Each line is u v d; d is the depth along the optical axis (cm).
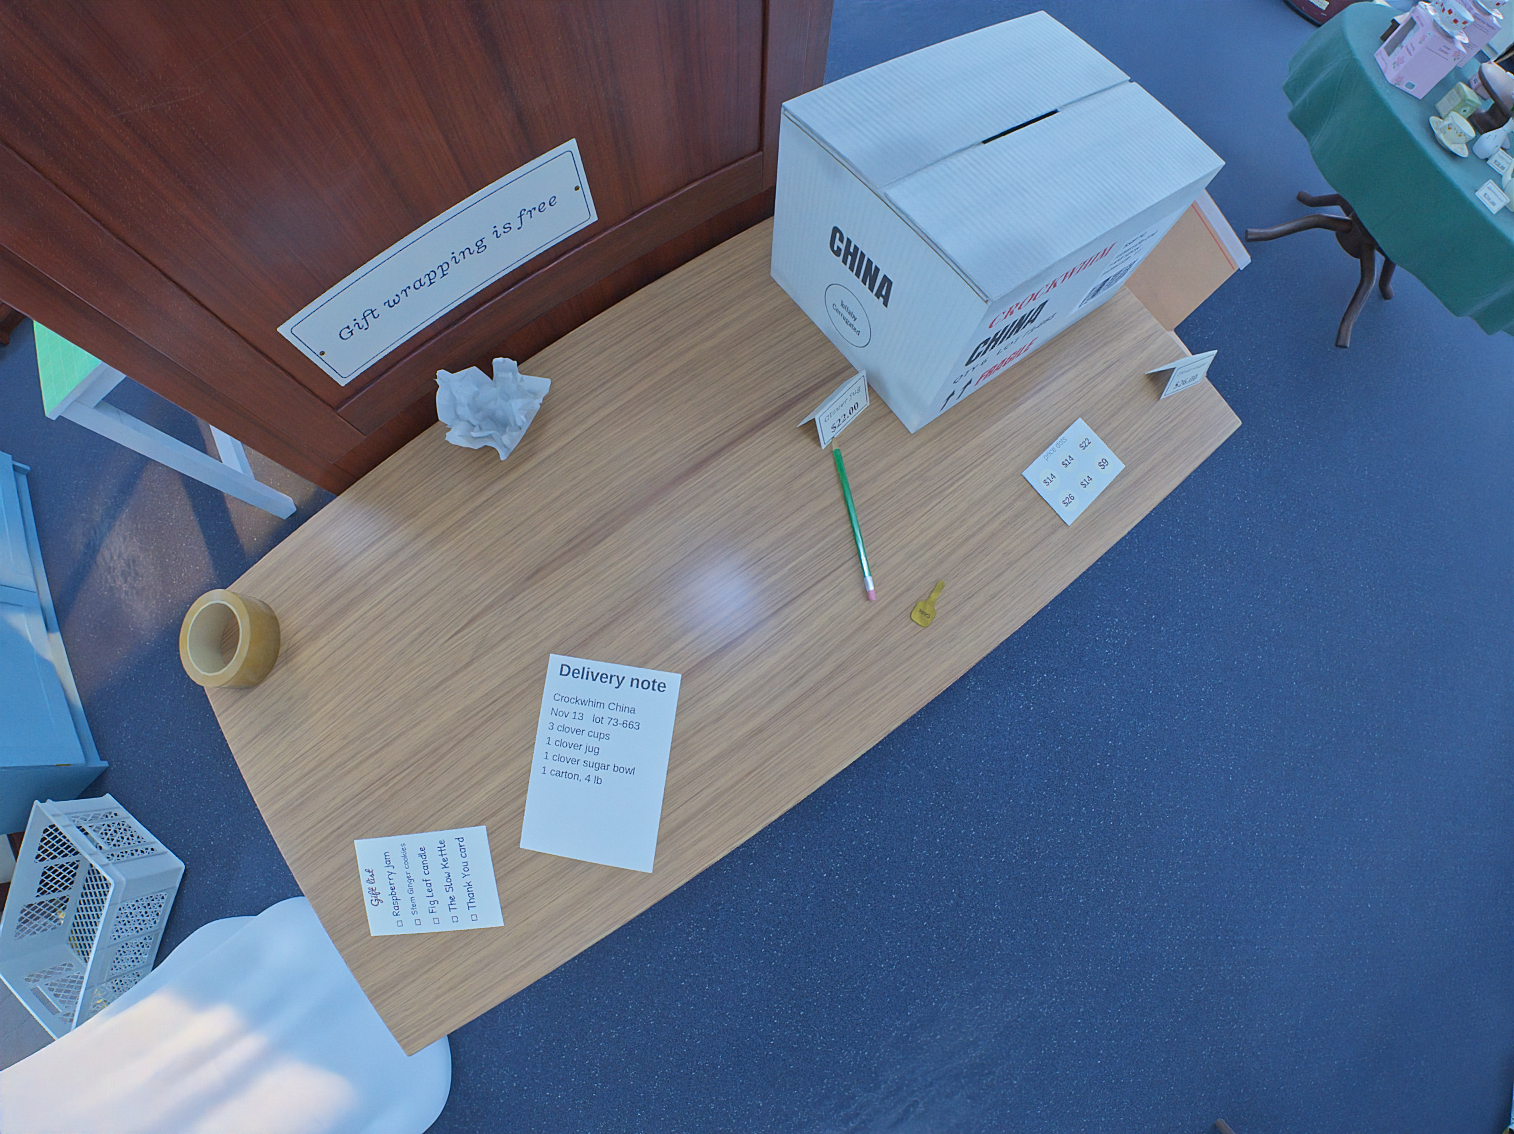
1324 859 134.9
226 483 127.1
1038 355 63.5
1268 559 151.4
